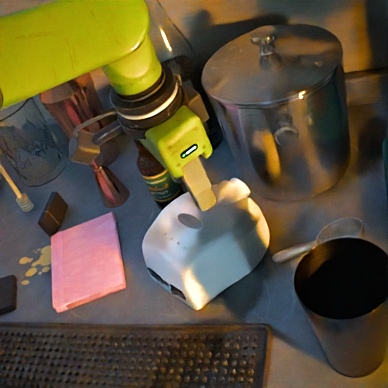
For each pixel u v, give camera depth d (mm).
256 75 618
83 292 694
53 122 955
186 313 638
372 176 699
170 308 650
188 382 567
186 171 542
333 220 668
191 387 557
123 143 928
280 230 684
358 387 509
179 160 499
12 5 810
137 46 433
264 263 655
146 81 468
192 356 588
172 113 497
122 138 940
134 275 706
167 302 658
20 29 363
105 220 781
